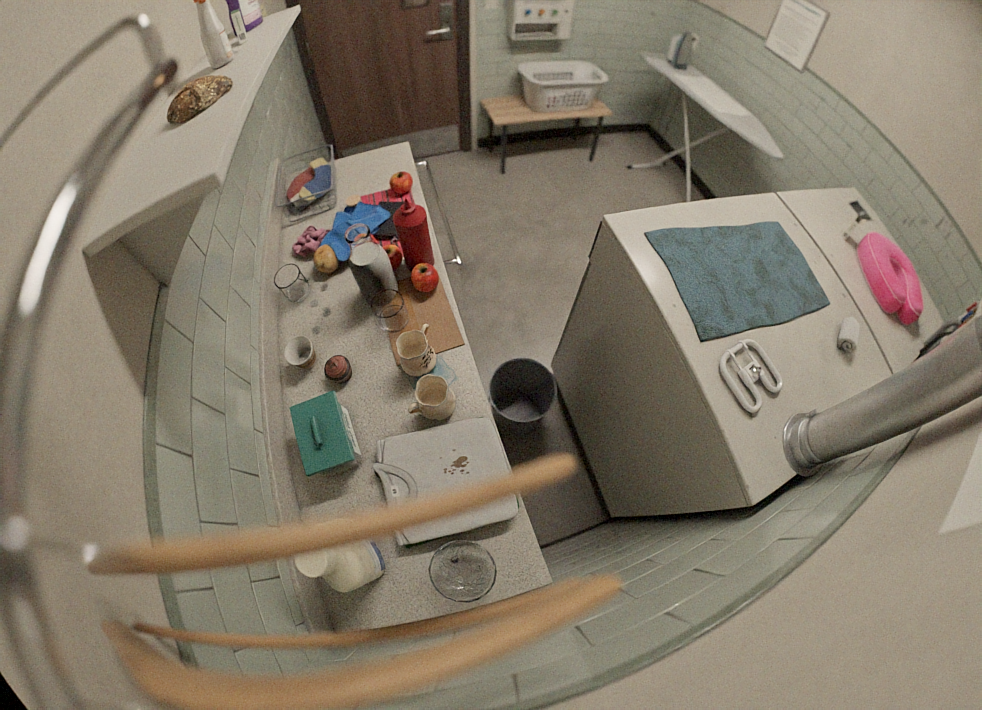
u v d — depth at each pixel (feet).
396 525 0.493
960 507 0.451
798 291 2.615
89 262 0.856
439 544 2.241
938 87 1.953
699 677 0.645
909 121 2.793
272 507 1.965
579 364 4.324
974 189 2.066
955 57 1.333
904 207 3.505
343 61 5.542
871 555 0.678
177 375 1.422
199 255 1.840
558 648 1.211
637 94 8.337
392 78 6.290
